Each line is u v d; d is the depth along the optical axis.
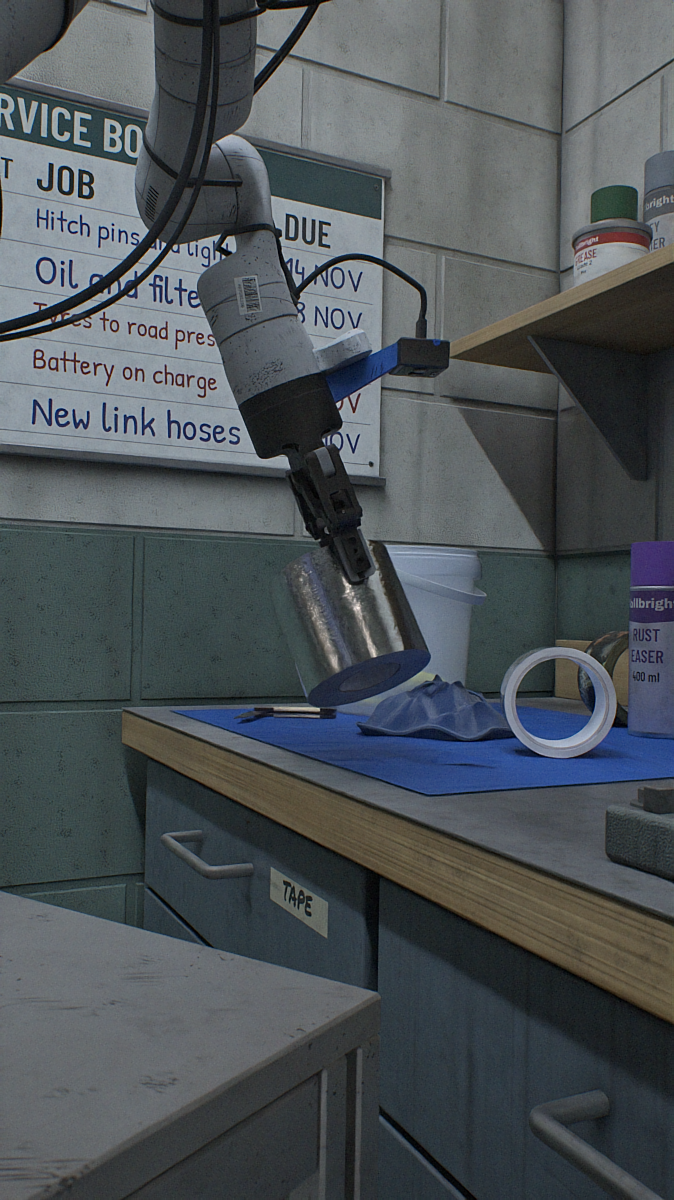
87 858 1.239
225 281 0.751
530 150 1.555
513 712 0.835
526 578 1.543
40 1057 0.327
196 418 1.292
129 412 1.253
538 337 1.305
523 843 0.518
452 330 1.487
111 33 1.262
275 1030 0.352
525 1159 0.497
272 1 0.633
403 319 1.450
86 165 1.232
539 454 1.557
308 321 1.365
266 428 0.764
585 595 1.501
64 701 1.230
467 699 0.996
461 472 1.492
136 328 1.258
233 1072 0.319
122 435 1.249
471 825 0.561
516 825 0.563
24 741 1.207
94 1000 0.376
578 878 0.449
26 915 0.480
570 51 1.568
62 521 1.230
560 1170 0.472
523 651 1.539
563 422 1.560
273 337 0.753
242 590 1.334
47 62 1.226
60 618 1.227
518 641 1.535
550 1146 0.413
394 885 0.626
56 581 1.225
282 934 0.784
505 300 1.531
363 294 1.403
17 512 1.205
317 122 1.391
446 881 0.547
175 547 1.293
